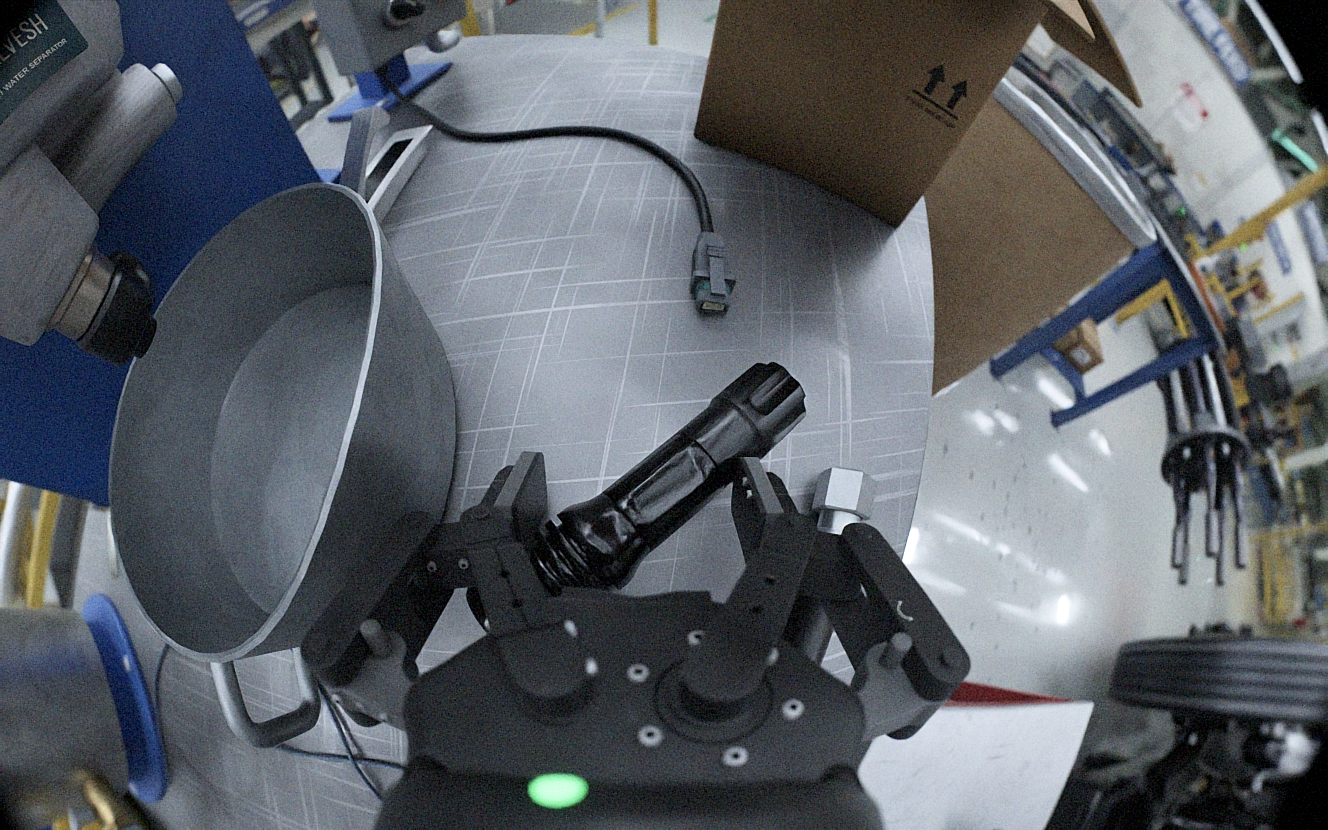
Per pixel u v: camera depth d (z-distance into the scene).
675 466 0.144
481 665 0.065
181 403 0.121
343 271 0.171
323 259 0.158
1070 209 0.286
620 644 0.074
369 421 0.093
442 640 0.145
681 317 0.192
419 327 0.133
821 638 0.136
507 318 0.187
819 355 0.192
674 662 0.070
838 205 0.227
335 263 0.164
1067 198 0.278
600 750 0.052
